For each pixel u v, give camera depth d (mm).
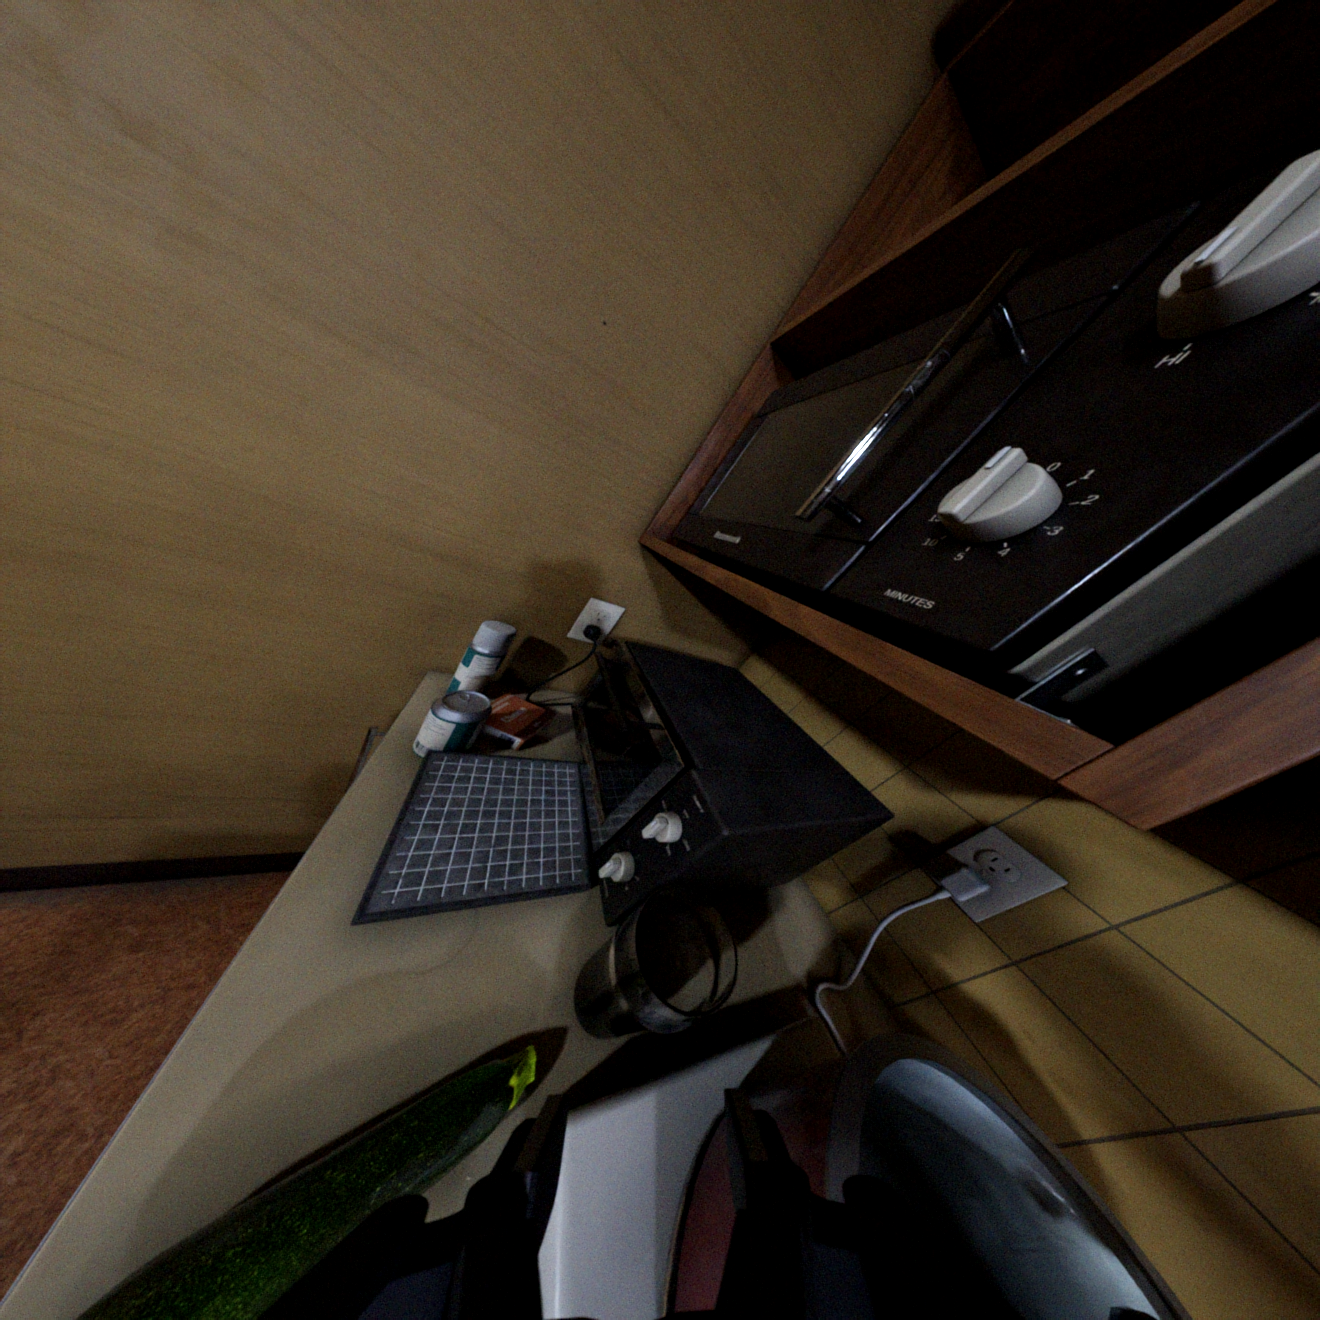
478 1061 236
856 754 533
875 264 294
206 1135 177
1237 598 171
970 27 313
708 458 496
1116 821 319
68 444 338
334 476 409
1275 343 111
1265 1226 215
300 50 253
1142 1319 118
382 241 315
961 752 430
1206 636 195
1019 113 337
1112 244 164
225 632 481
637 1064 267
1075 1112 279
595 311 382
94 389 322
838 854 497
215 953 684
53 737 505
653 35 288
